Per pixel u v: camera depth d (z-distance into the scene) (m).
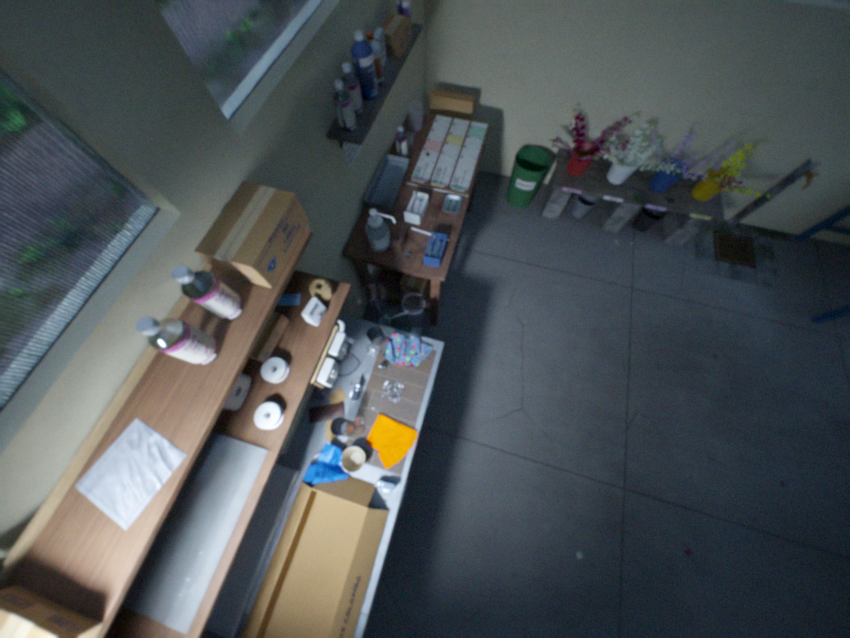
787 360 2.363
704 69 1.987
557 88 2.315
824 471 2.070
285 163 1.166
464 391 2.299
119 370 0.771
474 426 2.204
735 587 1.839
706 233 2.821
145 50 0.654
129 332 0.771
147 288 0.786
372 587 1.178
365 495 1.246
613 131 2.471
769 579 1.851
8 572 0.598
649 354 2.393
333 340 1.152
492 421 2.215
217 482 0.939
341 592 1.094
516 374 2.344
